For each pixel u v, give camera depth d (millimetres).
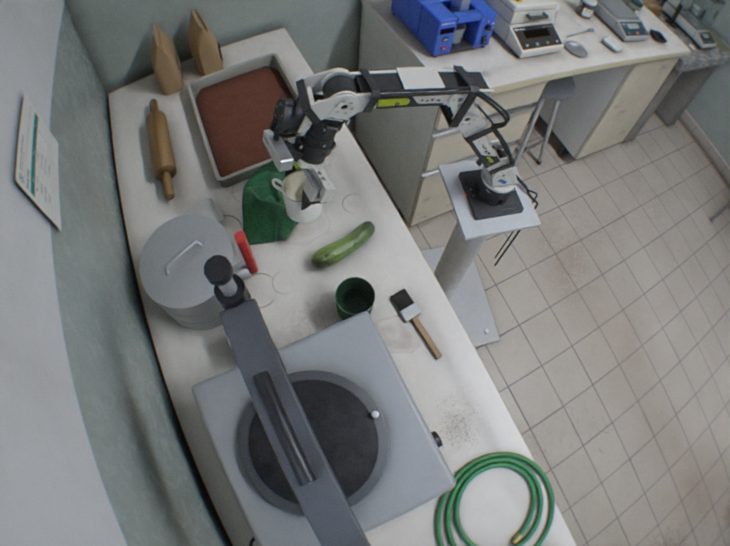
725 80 2046
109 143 1123
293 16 1370
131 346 775
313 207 885
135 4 1023
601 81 1746
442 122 1332
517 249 2025
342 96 669
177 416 842
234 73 1229
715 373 1798
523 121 1549
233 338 408
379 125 1781
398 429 723
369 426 703
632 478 1580
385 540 764
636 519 1494
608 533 1473
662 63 1597
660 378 1784
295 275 991
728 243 2159
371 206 1077
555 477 1593
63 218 633
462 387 907
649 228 2141
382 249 1030
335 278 994
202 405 716
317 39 1515
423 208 1821
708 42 1714
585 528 1489
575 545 757
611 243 2079
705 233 2170
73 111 826
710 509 1482
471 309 1875
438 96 717
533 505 791
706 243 2140
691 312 1941
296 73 1263
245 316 418
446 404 890
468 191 1128
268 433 374
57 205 600
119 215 1024
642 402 1733
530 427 1683
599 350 1835
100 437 484
